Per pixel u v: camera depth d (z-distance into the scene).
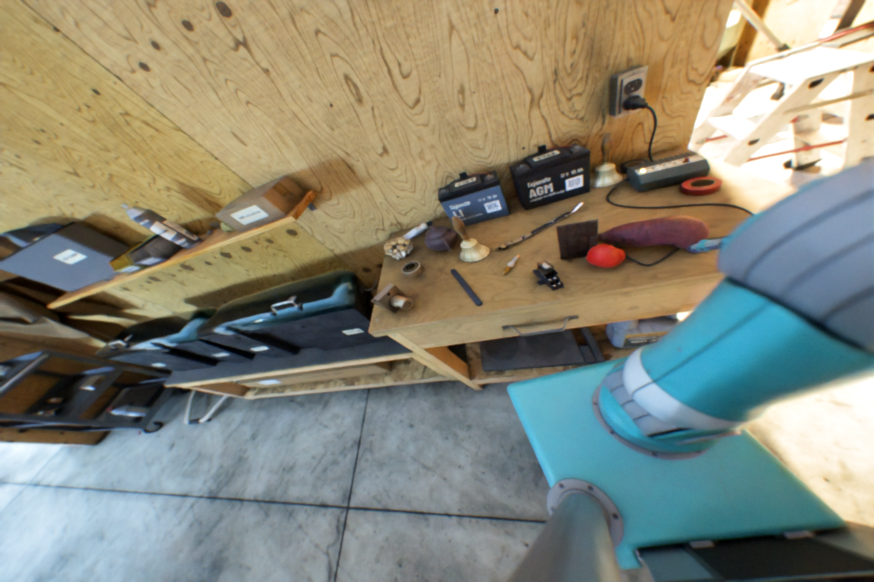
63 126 0.698
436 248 0.765
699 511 0.334
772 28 2.306
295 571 1.036
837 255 0.099
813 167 1.492
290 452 1.419
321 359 1.120
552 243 0.646
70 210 0.935
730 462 0.354
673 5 0.509
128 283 1.323
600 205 0.682
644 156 0.761
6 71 0.600
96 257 0.993
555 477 0.408
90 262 1.018
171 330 1.083
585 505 0.288
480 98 0.641
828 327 0.113
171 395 2.215
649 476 0.372
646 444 0.349
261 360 1.271
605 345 1.023
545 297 0.539
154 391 2.129
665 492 0.356
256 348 1.106
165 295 1.419
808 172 1.481
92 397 1.685
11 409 1.823
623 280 0.501
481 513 0.956
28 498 1.943
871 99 0.965
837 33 1.463
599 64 0.585
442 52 0.569
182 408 2.035
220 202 0.903
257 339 1.039
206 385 1.584
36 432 1.877
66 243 0.929
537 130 0.702
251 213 0.735
